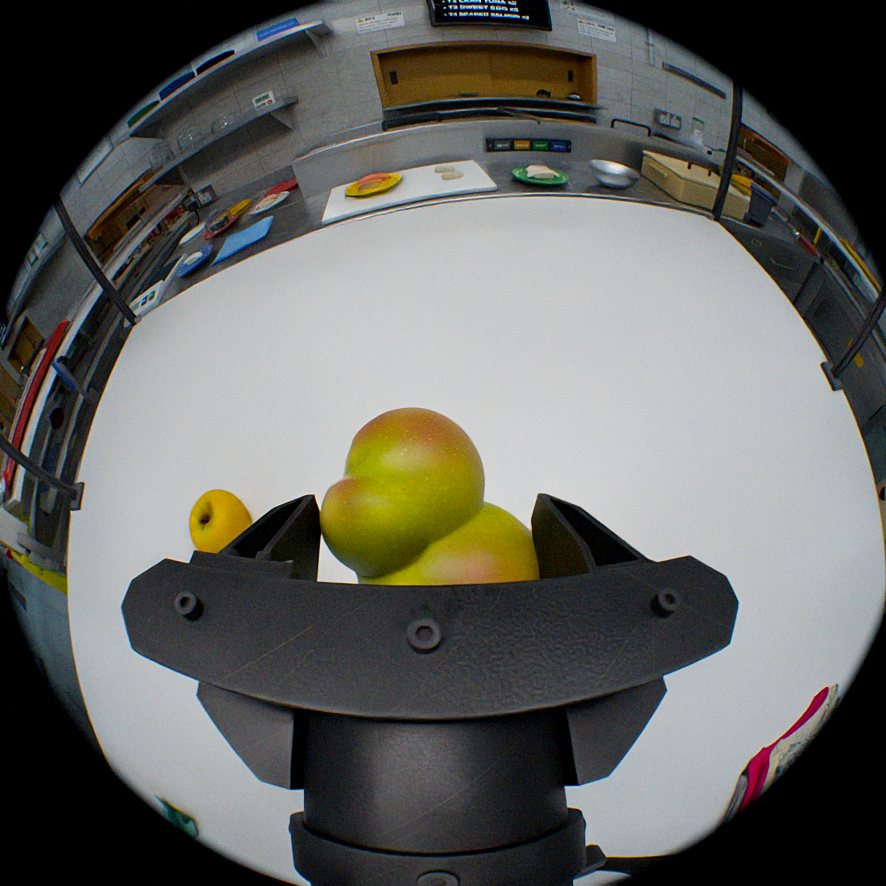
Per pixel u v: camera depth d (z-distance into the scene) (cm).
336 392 38.6
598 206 54.5
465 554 10.7
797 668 16.4
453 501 10.9
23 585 110.8
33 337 85.7
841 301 56.7
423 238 51.6
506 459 32.8
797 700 13.7
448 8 30.9
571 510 10.8
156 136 44.3
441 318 41.9
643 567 5.1
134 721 19.7
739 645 21.0
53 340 46.7
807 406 30.6
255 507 33.4
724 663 20.6
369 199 66.3
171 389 44.3
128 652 25.4
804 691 13.8
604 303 40.9
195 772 17.7
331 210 66.5
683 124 72.2
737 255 47.2
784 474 27.5
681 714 19.3
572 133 66.7
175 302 58.8
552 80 73.5
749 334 37.1
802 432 29.1
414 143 69.7
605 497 30.1
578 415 34.0
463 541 11.0
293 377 40.6
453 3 28.0
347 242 54.4
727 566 25.0
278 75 50.2
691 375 34.8
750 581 23.6
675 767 16.2
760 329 37.4
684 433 31.7
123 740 16.7
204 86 35.7
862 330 18.6
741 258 46.7
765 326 37.7
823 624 17.3
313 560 10.9
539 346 38.4
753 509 26.8
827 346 77.1
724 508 27.6
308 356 41.9
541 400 35.2
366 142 66.2
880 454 87.8
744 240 69.6
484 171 72.2
